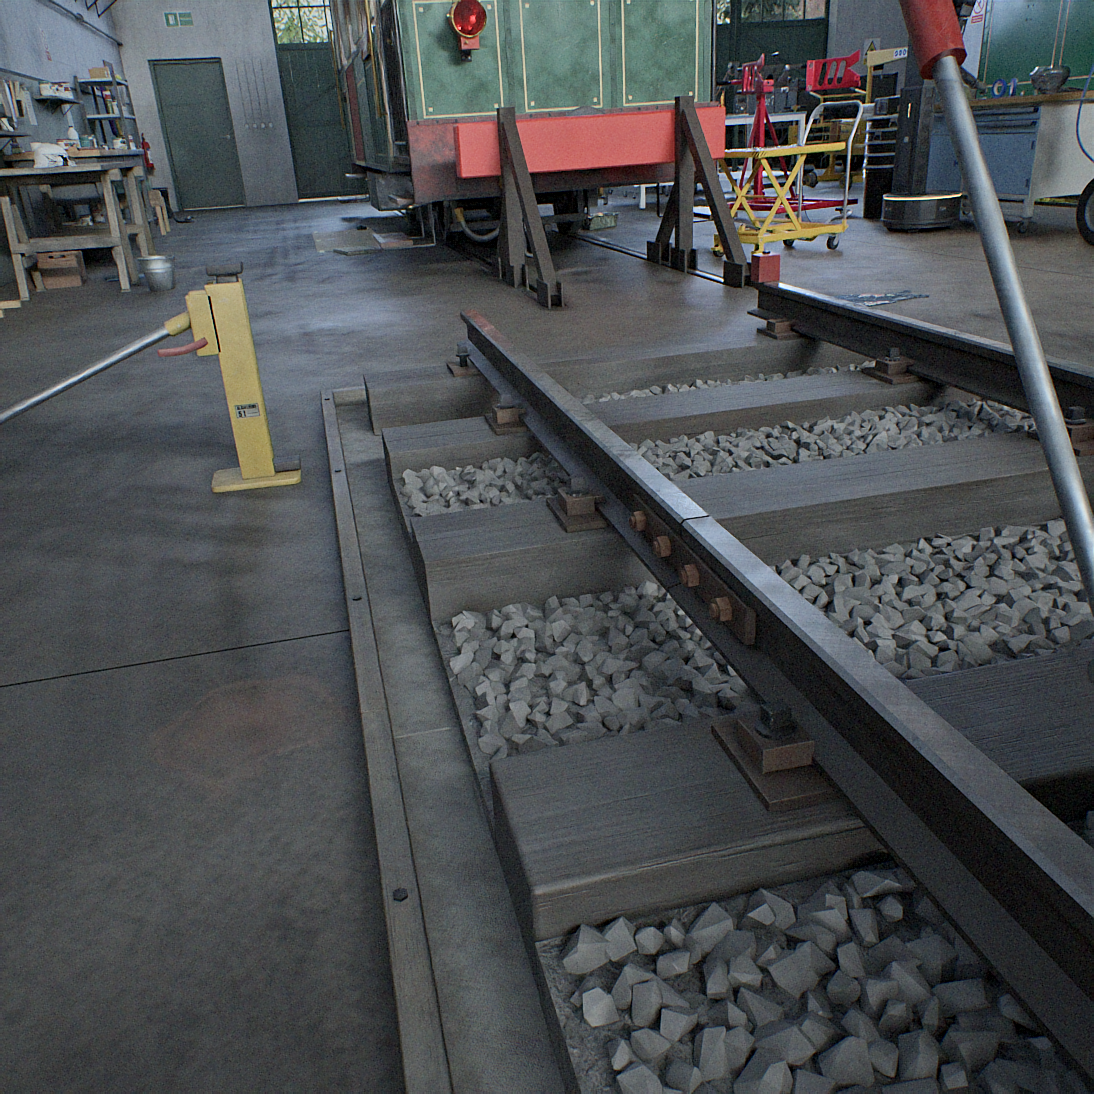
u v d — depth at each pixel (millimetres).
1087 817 1019
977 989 818
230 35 14339
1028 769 1026
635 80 6074
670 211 5883
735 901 959
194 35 14236
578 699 1385
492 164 5430
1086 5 7751
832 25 16429
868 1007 831
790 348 3052
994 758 1047
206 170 15111
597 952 896
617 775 1057
